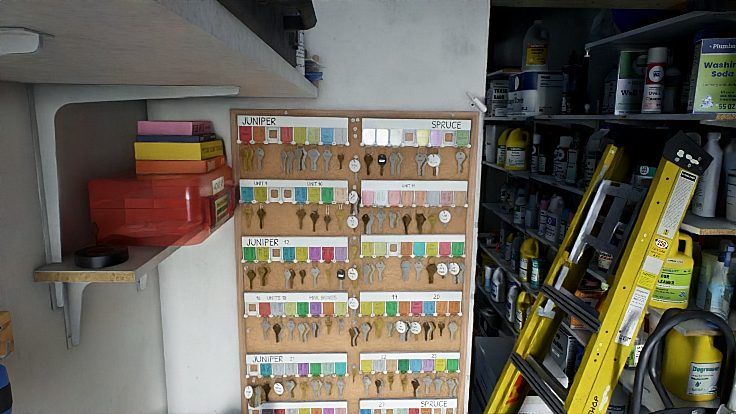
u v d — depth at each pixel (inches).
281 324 49.61
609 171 71.90
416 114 45.96
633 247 59.86
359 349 50.40
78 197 34.17
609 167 72.20
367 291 49.11
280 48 20.36
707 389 67.20
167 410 51.14
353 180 47.15
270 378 50.59
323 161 46.72
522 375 73.46
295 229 47.85
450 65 45.82
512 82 124.40
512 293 126.30
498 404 80.42
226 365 50.62
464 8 44.93
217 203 39.86
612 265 63.68
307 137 46.12
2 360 26.77
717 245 69.96
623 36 73.38
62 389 32.39
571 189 90.34
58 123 31.78
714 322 56.51
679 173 59.40
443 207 47.94
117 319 40.01
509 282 140.34
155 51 13.67
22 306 28.38
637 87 75.10
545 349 78.29
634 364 75.32
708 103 58.10
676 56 78.99
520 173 117.42
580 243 71.77
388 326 49.80
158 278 48.55
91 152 35.85
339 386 50.85
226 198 42.76
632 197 63.95
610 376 61.74
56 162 29.99
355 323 49.86
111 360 39.04
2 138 26.67
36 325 29.66
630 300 60.74
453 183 47.06
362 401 50.98
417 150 46.51
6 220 27.02
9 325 26.31
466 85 46.21
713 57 57.17
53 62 16.92
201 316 49.54
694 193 66.10
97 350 36.86
